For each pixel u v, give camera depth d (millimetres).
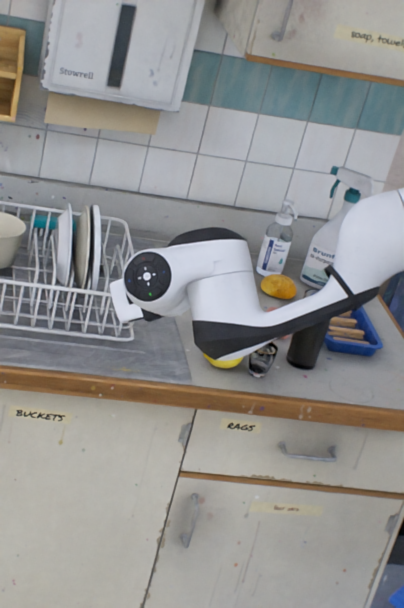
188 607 2186
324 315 1482
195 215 2410
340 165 2411
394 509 2129
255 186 2410
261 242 2463
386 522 2143
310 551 2155
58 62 2105
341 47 1943
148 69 2133
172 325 2088
